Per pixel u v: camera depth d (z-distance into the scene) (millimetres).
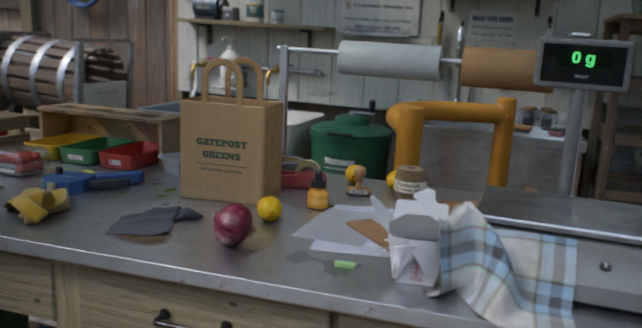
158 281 1003
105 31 3741
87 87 3178
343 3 3210
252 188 1310
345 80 3302
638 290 871
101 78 3816
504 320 837
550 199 1132
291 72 3338
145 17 3648
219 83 3509
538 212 1036
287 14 3316
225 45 3451
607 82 1121
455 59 1489
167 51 3654
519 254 942
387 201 1424
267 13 3345
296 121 3359
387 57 1495
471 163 2590
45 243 1020
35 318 2473
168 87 3701
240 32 3411
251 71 3440
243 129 1285
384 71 1512
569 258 927
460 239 904
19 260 1074
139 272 976
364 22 3200
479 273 917
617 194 2457
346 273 974
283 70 1611
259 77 1386
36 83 3176
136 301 1023
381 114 3374
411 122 1748
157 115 1708
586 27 2925
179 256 1000
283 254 1040
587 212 1056
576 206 1093
